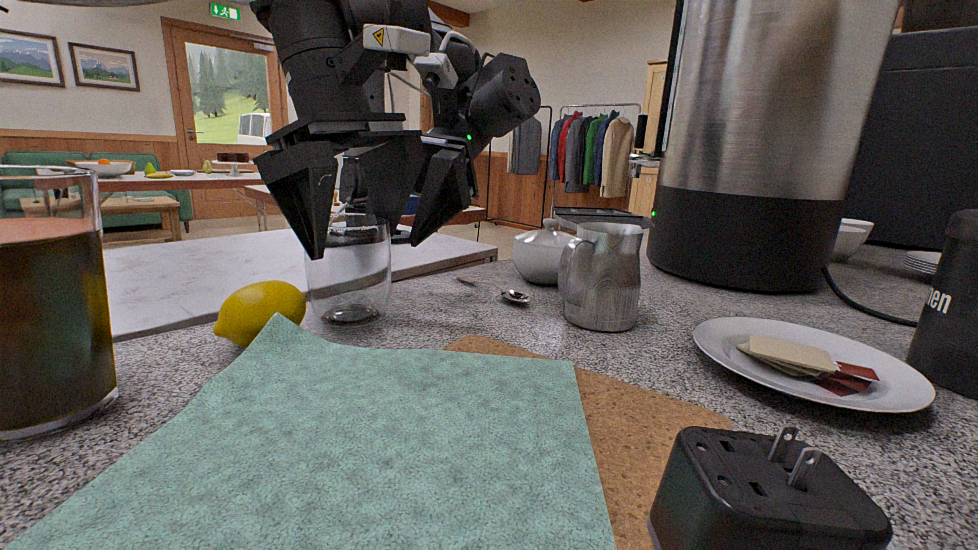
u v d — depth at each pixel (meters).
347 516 0.200
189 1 4.921
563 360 0.377
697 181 0.595
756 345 0.372
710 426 0.288
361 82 0.369
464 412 0.282
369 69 0.357
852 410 0.323
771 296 0.584
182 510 0.198
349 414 0.273
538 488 0.222
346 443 0.248
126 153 4.650
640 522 0.210
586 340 0.419
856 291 0.628
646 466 0.248
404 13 0.353
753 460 0.177
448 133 0.500
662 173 0.664
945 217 0.902
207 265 0.614
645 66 4.471
